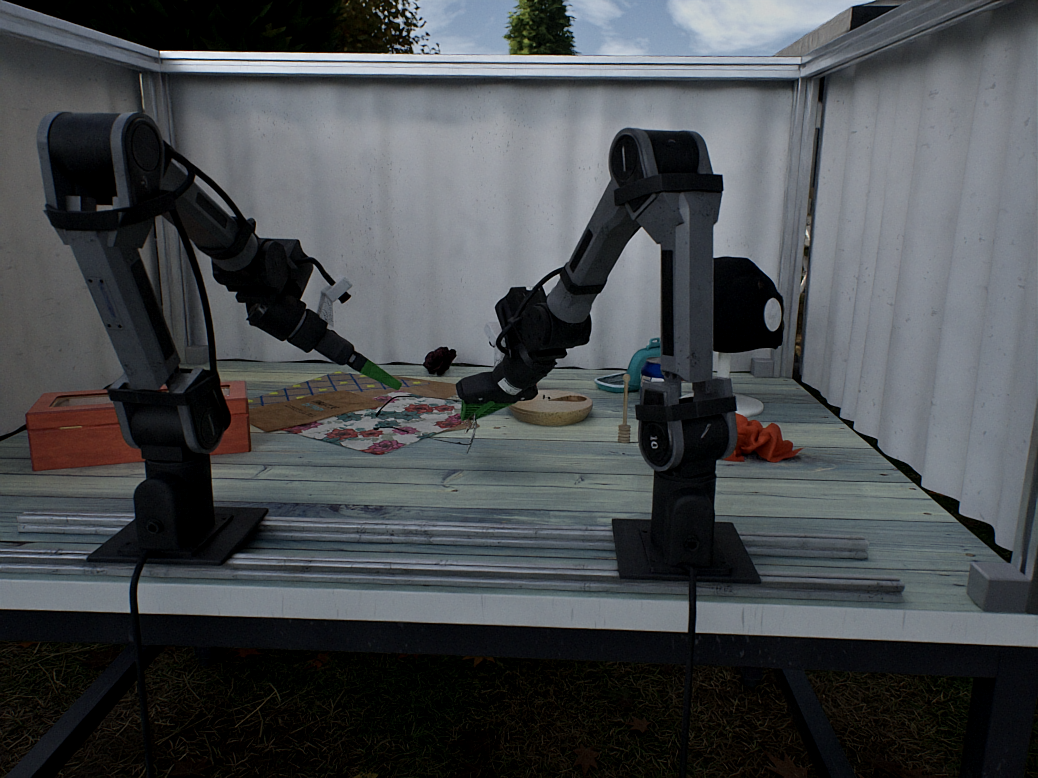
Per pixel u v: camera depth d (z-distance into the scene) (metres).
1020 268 0.946
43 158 0.723
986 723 0.849
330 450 1.249
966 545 0.953
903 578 0.871
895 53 1.309
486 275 1.784
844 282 1.493
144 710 0.811
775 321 1.389
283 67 1.652
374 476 1.143
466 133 1.727
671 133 0.830
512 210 1.746
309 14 5.633
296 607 0.837
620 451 1.263
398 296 1.820
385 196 1.761
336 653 2.010
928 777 1.624
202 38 4.882
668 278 0.813
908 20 1.114
